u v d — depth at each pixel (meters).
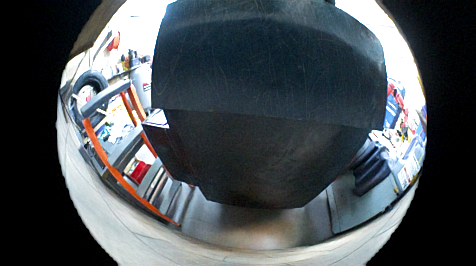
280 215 0.918
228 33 0.219
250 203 0.799
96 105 0.218
